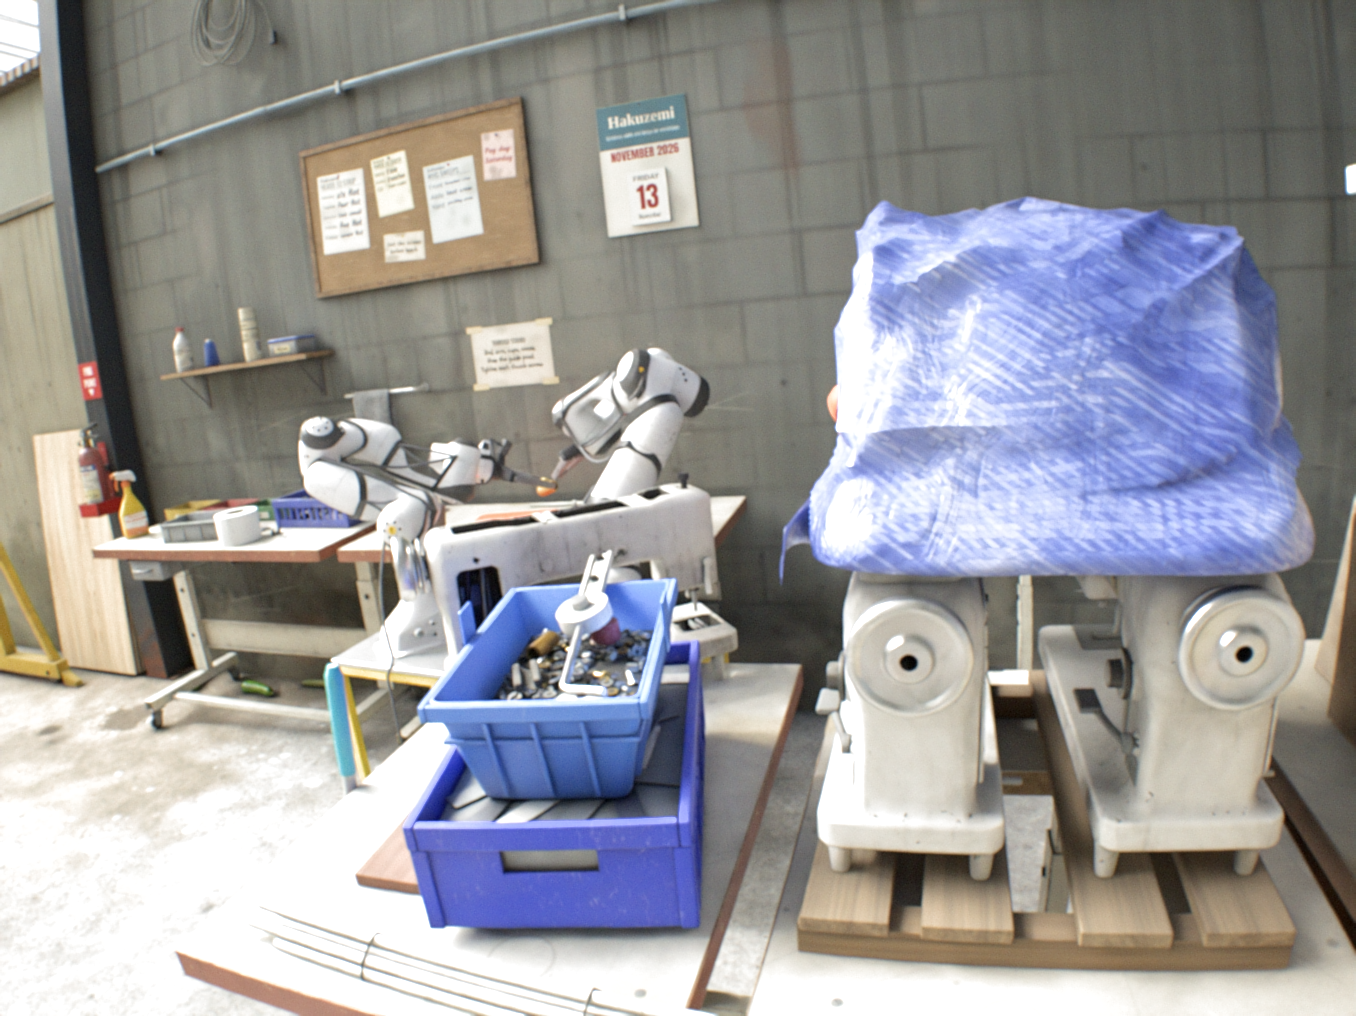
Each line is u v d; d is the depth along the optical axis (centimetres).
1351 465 211.9
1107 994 64.1
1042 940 68.1
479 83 266.8
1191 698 63.6
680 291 263.8
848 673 66.4
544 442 290.6
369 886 92.6
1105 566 58.7
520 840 78.4
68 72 307.9
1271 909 62.4
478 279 283.8
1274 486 56.4
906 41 225.0
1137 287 62.6
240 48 291.3
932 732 71.4
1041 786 101.2
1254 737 63.0
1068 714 87.6
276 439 327.1
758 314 258.1
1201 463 58.1
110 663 373.3
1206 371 60.2
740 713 128.0
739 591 281.7
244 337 307.0
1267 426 58.7
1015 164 224.4
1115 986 64.8
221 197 309.2
